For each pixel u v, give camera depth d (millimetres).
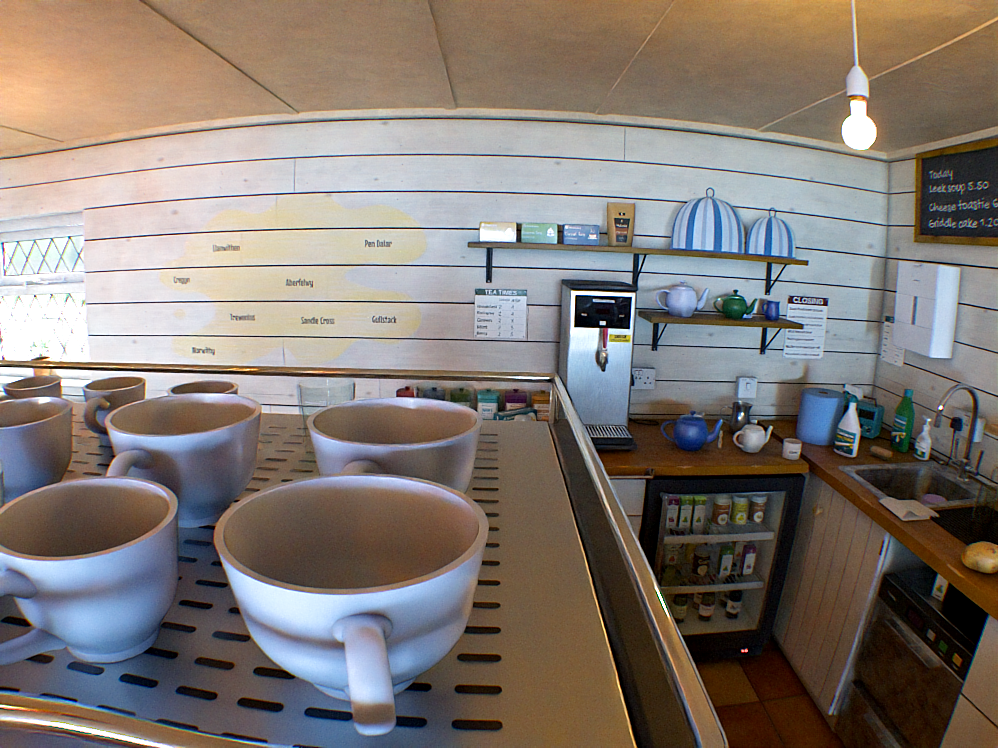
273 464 480
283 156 2405
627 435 2274
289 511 264
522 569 336
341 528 278
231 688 218
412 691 231
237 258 2489
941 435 2079
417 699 226
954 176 1935
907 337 2181
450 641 215
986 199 1767
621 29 1421
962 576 1207
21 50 1263
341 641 181
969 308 1915
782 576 2153
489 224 2334
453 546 261
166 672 220
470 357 2586
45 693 191
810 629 2004
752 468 2059
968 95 1436
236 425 346
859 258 2504
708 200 2303
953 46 1134
